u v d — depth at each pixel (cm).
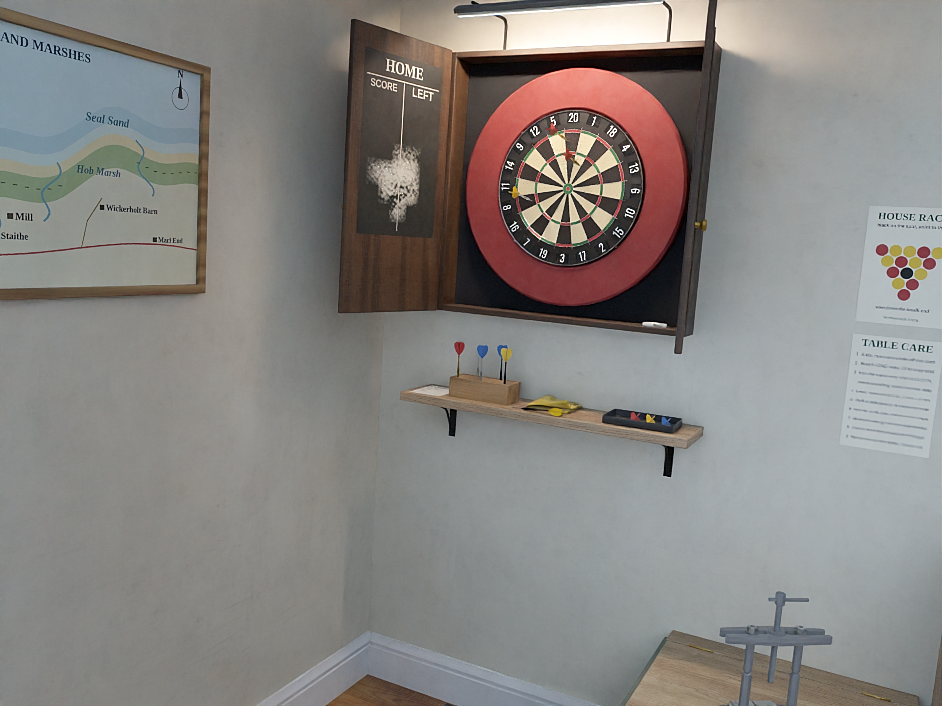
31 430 172.8
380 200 237.3
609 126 238.3
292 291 241.1
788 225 223.9
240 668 240.6
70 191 173.1
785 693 215.9
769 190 225.4
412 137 243.4
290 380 245.1
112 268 184.5
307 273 246.2
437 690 286.7
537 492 264.9
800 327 224.8
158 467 204.3
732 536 238.0
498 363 267.3
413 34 271.0
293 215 237.6
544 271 251.8
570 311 252.9
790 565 231.3
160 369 201.2
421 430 282.8
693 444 240.8
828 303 221.1
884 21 209.4
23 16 158.6
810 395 225.1
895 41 208.7
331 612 278.5
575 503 259.3
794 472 228.7
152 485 203.3
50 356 174.7
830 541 226.0
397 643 293.9
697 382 238.7
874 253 214.7
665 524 246.7
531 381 262.5
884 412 216.9
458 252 268.7
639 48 228.1
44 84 165.2
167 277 198.5
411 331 281.2
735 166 228.8
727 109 228.5
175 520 211.4
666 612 248.9
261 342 232.0
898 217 211.5
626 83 235.5
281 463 246.0
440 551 283.6
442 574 284.0
